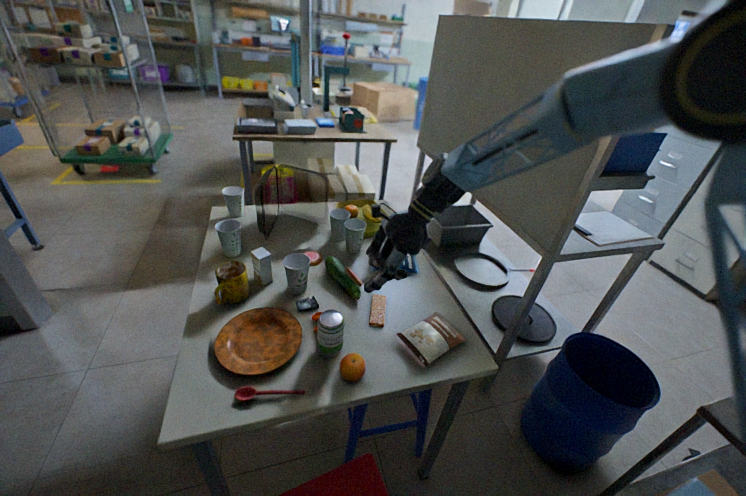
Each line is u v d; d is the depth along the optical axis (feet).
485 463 4.407
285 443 4.349
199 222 8.436
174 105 17.189
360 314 3.137
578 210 3.335
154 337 5.476
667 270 8.692
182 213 8.701
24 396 4.489
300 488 2.731
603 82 1.154
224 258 3.608
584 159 3.191
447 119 5.564
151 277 6.623
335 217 4.117
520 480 4.282
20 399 4.452
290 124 6.816
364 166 12.888
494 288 6.097
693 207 7.973
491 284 6.057
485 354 2.901
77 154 9.557
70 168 10.120
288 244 3.951
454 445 4.556
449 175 2.032
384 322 3.085
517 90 3.972
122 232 7.747
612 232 4.228
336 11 20.472
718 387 5.858
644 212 9.037
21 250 6.872
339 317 2.594
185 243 7.655
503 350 4.681
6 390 4.529
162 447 2.078
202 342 2.695
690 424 2.567
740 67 0.818
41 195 8.698
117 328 5.544
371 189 8.435
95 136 10.191
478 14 40.347
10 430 4.136
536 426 4.453
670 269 8.538
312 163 9.471
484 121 4.619
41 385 4.634
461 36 4.999
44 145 11.331
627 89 1.093
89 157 9.476
